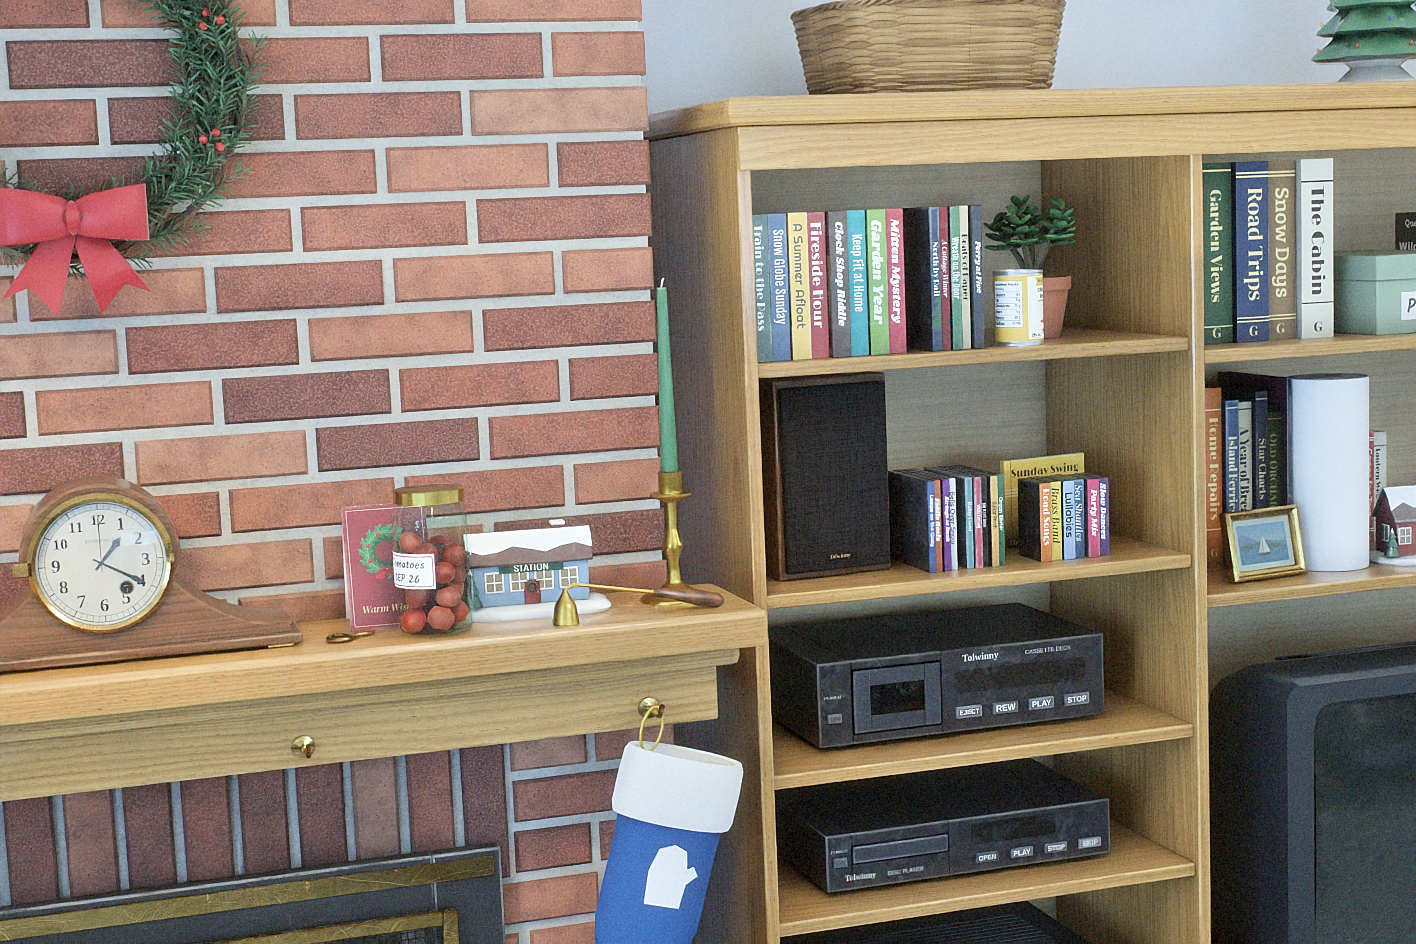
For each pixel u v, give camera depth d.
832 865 2.854
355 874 2.582
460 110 2.553
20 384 2.439
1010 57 2.824
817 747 2.882
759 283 2.690
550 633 2.436
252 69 2.420
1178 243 2.863
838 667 2.836
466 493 2.604
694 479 2.906
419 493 2.398
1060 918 3.377
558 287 2.619
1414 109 2.899
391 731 2.481
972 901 2.848
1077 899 3.313
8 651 2.318
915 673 2.869
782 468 2.787
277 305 2.511
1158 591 2.990
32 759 2.361
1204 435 2.867
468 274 2.577
